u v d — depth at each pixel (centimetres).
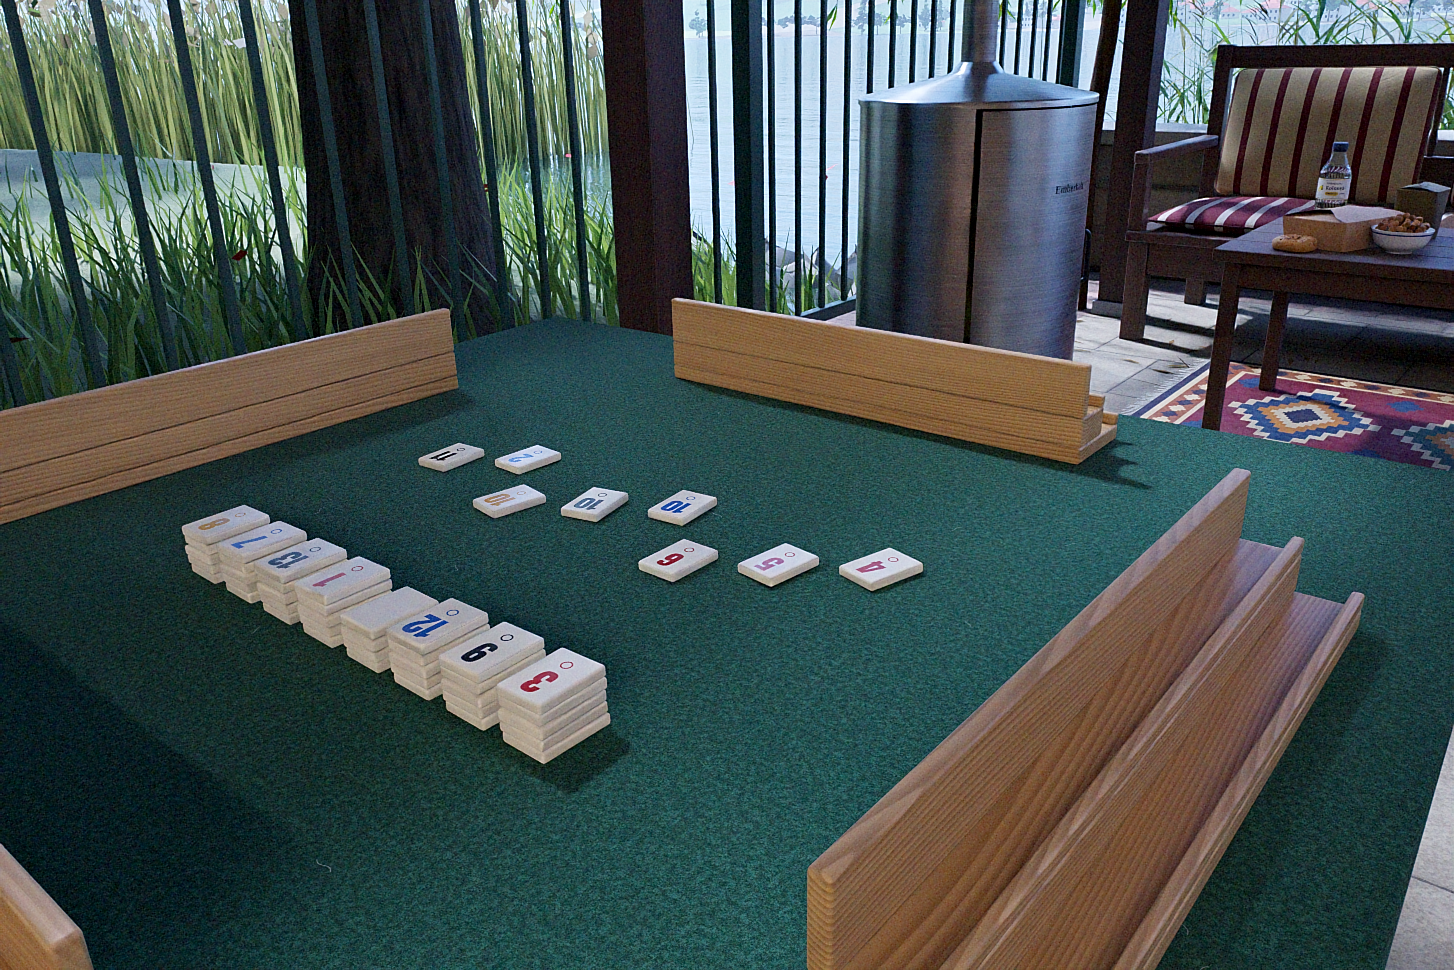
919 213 198.7
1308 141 347.4
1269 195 360.0
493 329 376.0
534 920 39.0
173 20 177.2
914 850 34.2
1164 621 50.6
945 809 35.4
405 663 52.2
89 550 68.9
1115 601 44.6
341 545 68.7
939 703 51.0
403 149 358.1
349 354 90.0
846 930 31.7
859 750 47.8
